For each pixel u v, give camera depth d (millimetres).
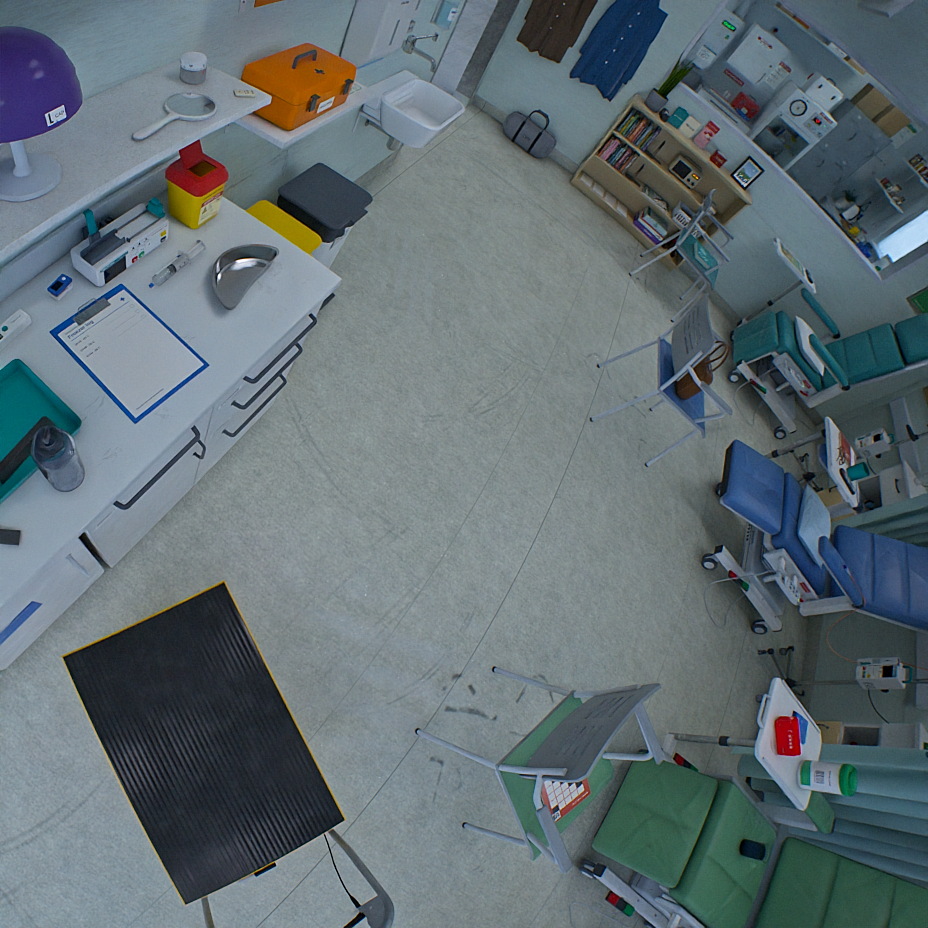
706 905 837
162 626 1147
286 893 1365
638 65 2155
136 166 819
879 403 1839
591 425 2191
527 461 2081
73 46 780
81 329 1138
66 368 1101
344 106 1257
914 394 1557
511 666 1712
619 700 996
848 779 620
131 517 1361
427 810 1489
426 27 1764
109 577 1797
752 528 1807
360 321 2318
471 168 2978
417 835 1450
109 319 1153
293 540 1888
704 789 1076
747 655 1697
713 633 1753
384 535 1912
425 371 2232
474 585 1843
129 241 1157
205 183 1140
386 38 1356
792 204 1855
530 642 1751
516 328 2397
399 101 1900
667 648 1730
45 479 999
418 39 1805
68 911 1304
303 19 1179
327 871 1400
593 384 2300
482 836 1436
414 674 1699
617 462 2116
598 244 2826
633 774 1345
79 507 981
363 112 1946
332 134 1937
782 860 824
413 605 1805
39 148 830
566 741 1018
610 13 2035
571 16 2257
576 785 1135
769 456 1758
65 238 1179
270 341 1159
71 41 767
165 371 1106
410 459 2048
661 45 1961
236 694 1093
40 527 961
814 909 636
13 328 1102
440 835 1446
